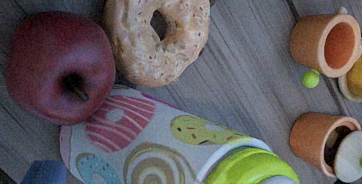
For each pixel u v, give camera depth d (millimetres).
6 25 370
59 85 338
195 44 433
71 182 425
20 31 340
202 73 480
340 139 566
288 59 541
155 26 440
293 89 555
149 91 450
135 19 391
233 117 513
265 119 539
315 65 514
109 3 391
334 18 505
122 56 396
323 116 549
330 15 513
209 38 476
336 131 561
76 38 335
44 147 405
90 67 339
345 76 583
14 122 388
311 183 603
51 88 334
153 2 397
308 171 596
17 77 335
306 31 517
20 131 392
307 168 594
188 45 431
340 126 554
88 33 341
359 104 625
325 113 593
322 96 584
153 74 411
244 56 505
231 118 512
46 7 384
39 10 381
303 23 526
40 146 403
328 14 520
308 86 523
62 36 332
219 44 484
